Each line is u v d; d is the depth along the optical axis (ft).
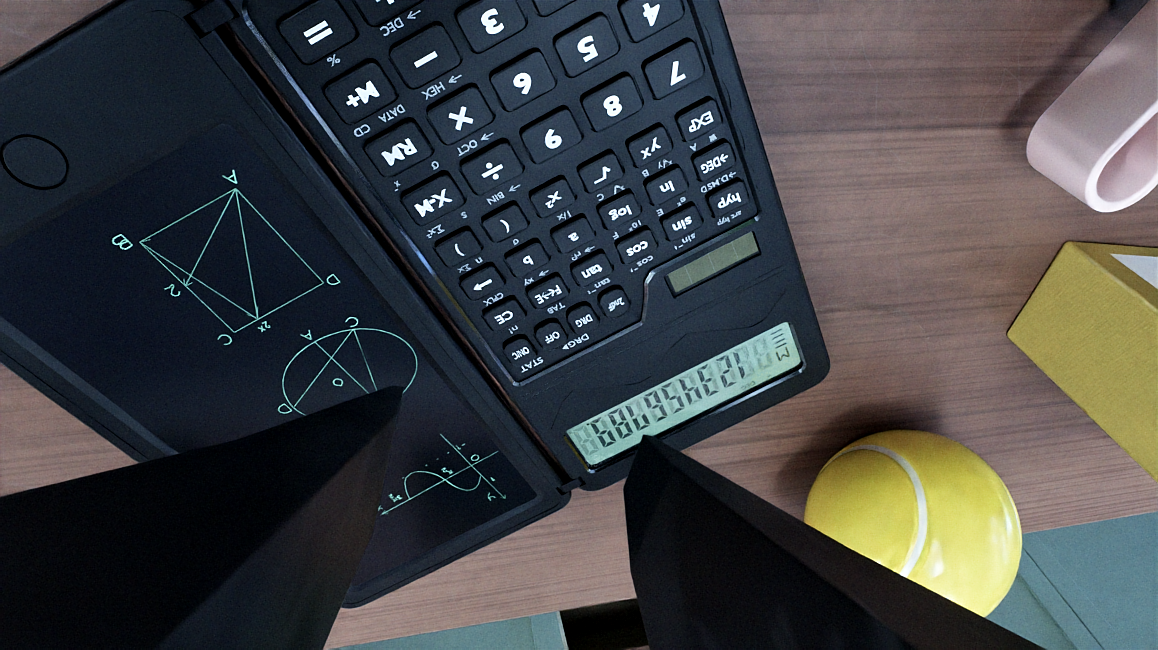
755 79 0.579
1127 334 0.692
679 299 0.664
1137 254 0.760
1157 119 0.587
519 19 0.493
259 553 0.166
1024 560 5.396
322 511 0.218
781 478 0.887
